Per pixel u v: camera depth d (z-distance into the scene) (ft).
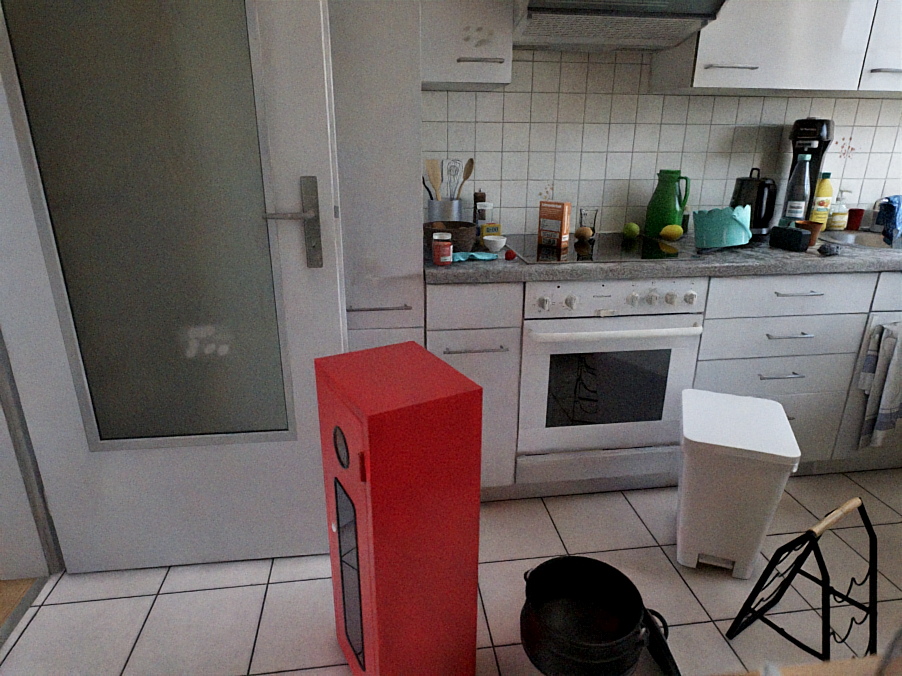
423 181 6.521
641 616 4.047
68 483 5.222
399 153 5.086
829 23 6.094
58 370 4.867
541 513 6.505
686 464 5.300
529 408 6.141
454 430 3.562
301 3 4.194
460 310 5.659
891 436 6.631
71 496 5.268
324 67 4.355
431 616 3.951
